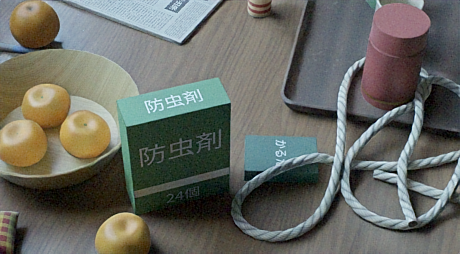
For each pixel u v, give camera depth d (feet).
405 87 3.547
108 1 4.157
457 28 4.059
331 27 4.048
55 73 3.637
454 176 3.303
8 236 3.031
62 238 3.134
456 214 3.249
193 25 4.031
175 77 3.794
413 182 3.311
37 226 3.173
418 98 3.574
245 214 3.231
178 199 3.236
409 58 3.427
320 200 3.288
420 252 3.116
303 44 3.944
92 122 3.360
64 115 3.476
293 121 3.603
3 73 3.550
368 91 3.628
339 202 3.282
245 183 3.345
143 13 4.092
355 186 3.343
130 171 3.036
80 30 4.026
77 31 4.020
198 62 3.871
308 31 4.020
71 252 3.089
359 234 3.171
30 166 3.369
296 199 3.290
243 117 3.615
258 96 3.712
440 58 3.895
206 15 4.097
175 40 3.949
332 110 3.567
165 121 2.916
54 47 3.931
